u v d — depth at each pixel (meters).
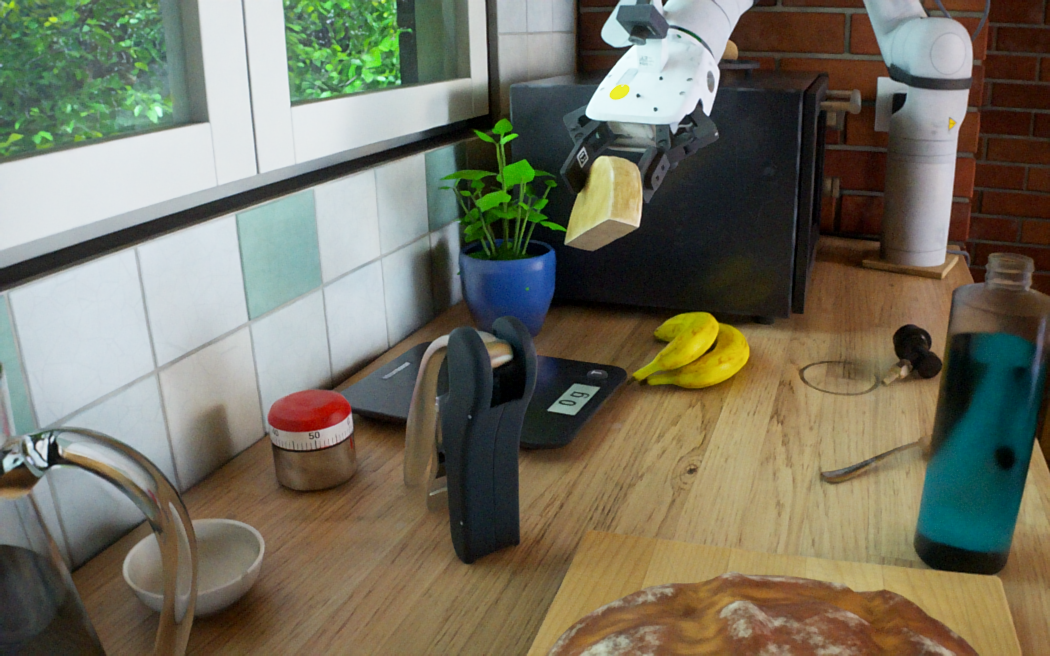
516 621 0.482
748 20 1.289
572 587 0.480
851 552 0.534
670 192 0.917
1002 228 2.128
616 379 0.769
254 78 0.671
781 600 0.328
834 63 1.266
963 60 1.044
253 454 0.681
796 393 0.773
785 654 0.288
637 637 0.314
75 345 0.519
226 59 0.636
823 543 0.545
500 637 0.469
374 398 0.740
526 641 0.465
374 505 0.606
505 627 0.477
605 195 0.699
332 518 0.590
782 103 0.847
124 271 0.554
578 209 0.781
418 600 0.502
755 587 0.336
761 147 0.868
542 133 0.944
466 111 1.050
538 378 0.775
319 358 0.789
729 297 0.931
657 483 0.628
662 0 1.324
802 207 0.877
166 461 0.608
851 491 0.606
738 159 0.881
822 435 0.692
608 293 0.978
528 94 0.935
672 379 0.783
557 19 1.299
